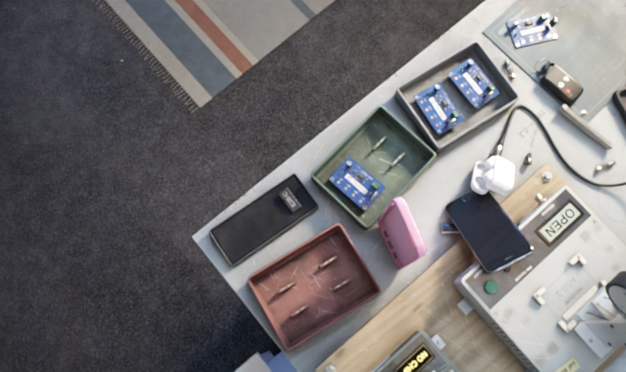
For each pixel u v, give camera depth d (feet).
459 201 2.628
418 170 2.694
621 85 2.813
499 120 2.770
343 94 5.901
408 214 2.147
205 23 6.073
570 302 2.356
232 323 5.327
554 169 2.712
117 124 5.799
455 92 2.794
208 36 6.036
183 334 5.299
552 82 2.758
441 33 6.083
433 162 2.715
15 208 5.577
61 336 5.285
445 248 2.615
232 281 2.569
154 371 5.216
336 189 2.668
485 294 2.360
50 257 5.463
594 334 2.308
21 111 5.825
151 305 5.361
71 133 5.771
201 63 5.959
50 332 5.293
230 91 5.899
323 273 2.572
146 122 5.807
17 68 5.941
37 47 6.002
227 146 5.752
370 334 2.461
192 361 5.241
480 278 2.376
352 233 2.628
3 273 5.422
